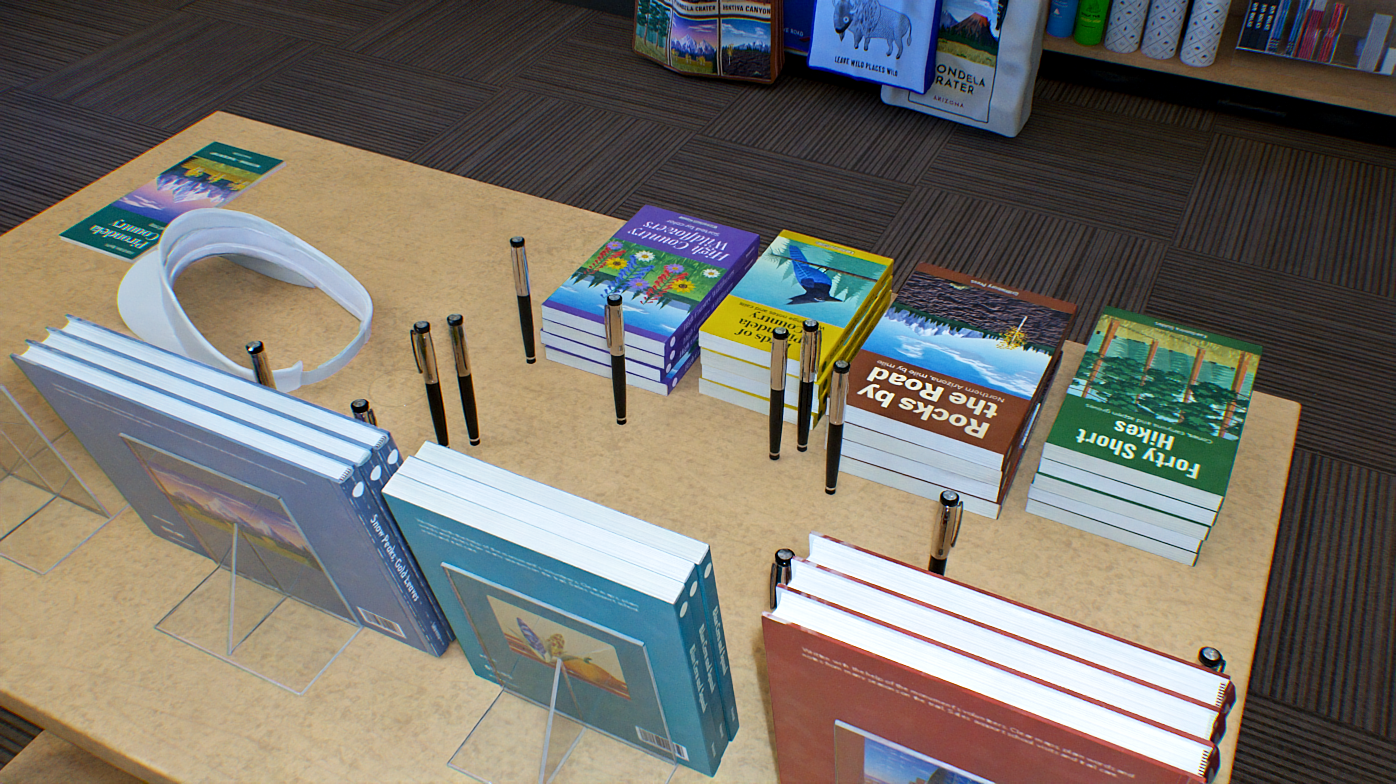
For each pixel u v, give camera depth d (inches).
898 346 41.69
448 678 34.73
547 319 44.88
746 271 48.19
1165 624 36.23
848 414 39.59
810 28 128.43
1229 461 37.03
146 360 32.14
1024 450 41.59
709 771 31.91
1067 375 45.21
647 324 43.66
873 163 120.88
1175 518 37.09
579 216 53.70
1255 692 72.51
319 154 57.94
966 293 44.10
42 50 140.93
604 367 44.83
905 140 124.50
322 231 52.76
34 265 50.75
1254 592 37.18
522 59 139.11
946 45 119.80
